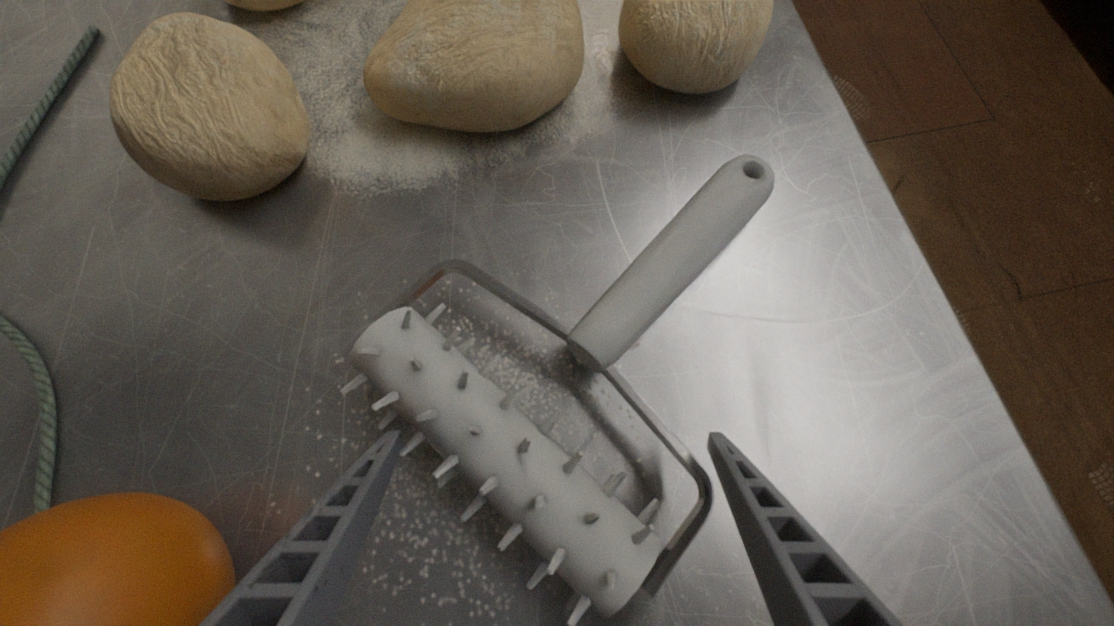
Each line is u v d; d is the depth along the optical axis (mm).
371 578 173
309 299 208
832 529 184
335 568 115
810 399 200
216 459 185
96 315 203
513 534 148
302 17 262
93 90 241
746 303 214
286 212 222
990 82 1458
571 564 145
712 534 182
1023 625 175
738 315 212
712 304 213
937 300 218
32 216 217
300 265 213
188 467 184
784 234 227
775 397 200
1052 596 179
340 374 197
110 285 207
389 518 180
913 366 207
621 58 260
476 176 232
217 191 201
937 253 1254
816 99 255
